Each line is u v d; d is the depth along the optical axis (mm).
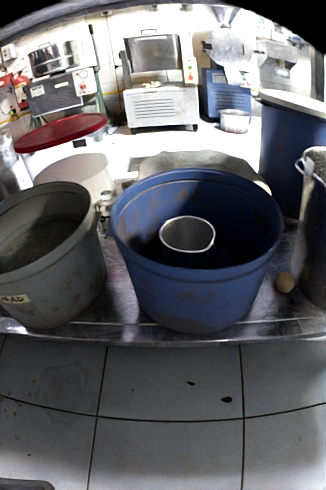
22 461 441
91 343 511
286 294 493
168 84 1553
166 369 588
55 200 585
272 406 478
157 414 516
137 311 518
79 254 440
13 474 413
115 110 2073
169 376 575
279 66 1350
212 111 1679
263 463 389
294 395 482
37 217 612
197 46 1488
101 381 586
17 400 560
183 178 521
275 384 513
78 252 436
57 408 543
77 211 586
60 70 1326
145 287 415
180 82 1627
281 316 461
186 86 1381
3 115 2046
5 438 482
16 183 752
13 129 2193
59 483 406
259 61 1445
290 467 362
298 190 577
